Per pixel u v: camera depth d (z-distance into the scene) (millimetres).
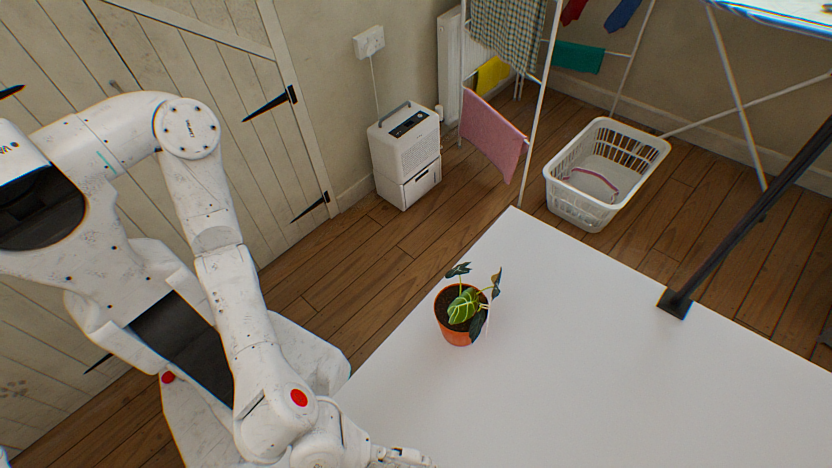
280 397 553
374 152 2008
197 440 1224
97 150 574
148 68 1233
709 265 836
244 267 727
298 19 1495
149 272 758
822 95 1864
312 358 1354
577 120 2583
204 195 696
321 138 1875
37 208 581
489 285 1044
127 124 595
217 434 1230
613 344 928
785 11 1544
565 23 2258
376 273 1992
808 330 1669
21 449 1594
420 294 1903
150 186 1422
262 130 1631
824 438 786
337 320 1853
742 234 744
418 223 2165
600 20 2334
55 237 599
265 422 551
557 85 2764
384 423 861
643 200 2148
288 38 1505
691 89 2224
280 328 1429
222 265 725
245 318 659
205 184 693
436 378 910
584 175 2100
